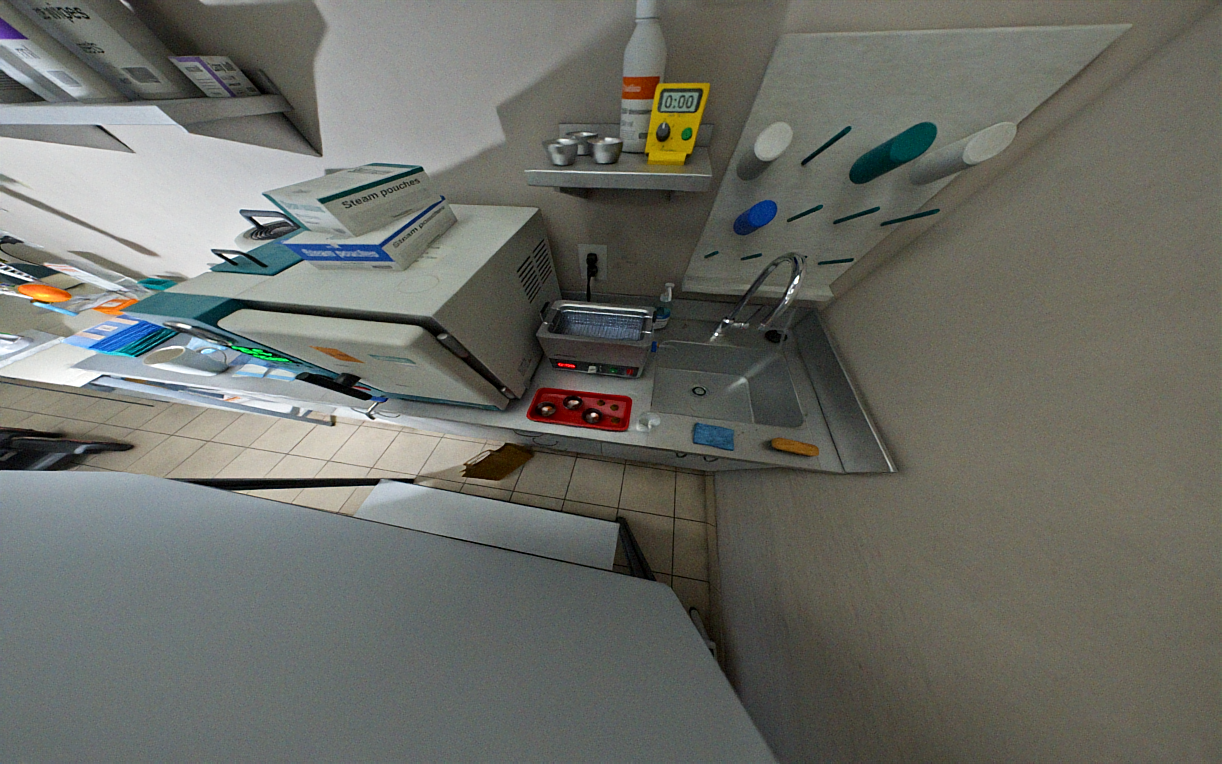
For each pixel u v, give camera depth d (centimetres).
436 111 43.7
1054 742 26.9
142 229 83.7
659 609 33.6
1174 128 27.3
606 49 34.7
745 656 76.1
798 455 55.8
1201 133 25.8
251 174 59.7
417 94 42.0
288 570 28.3
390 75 40.3
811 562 60.4
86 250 100.3
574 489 129.8
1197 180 25.5
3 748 11.1
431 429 127.7
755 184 46.1
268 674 16.3
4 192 76.8
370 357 35.9
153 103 35.3
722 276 66.5
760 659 70.0
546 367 72.9
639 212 55.0
